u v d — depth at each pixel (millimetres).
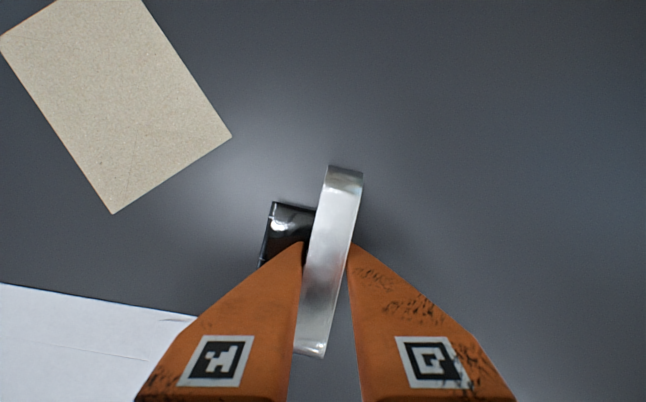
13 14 206
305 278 152
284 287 122
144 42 205
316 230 152
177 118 205
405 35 212
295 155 211
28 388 206
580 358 217
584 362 218
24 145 207
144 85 205
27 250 207
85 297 208
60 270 208
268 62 210
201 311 211
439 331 94
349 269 144
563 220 216
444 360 82
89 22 206
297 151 211
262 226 211
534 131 215
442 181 214
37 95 205
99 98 204
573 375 217
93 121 206
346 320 213
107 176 207
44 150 207
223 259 211
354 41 212
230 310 105
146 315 209
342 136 212
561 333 217
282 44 210
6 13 206
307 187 212
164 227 209
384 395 73
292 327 111
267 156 211
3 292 205
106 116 204
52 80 205
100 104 204
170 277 210
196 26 209
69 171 207
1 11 205
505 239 215
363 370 91
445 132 214
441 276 214
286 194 211
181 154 208
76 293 208
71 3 205
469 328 215
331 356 213
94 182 207
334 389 213
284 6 210
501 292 216
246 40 210
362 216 213
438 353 85
